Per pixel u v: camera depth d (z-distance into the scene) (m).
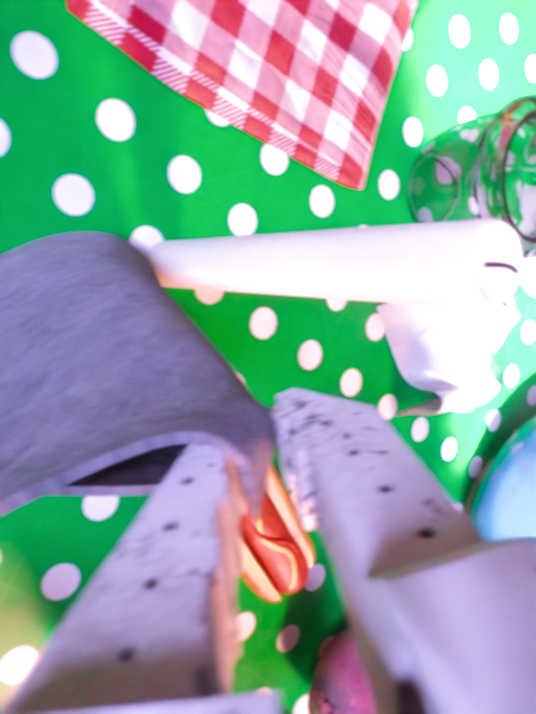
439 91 0.386
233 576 0.096
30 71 0.244
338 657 0.354
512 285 0.151
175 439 0.095
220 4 0.284
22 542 0.266
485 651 0.053
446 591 0.058
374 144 0.359
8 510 0.090
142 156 0.276
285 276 0.197
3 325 0.188
